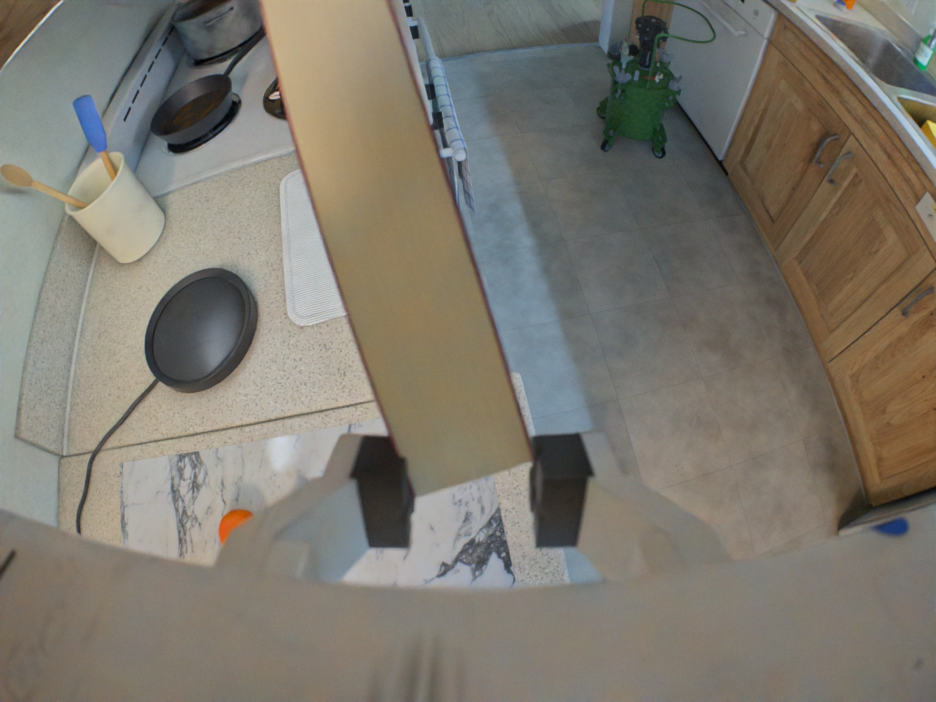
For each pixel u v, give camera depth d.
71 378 0.599
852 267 1.146
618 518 0.077
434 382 0.087
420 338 0.086
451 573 0.474
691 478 1.359
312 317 0.606
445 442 0.089
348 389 0.567
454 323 0.086
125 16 0.770
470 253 0.085
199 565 0.052
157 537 0.497
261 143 0.771
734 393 1.456
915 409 0.943
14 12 0.192
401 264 0.084
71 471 0.537
